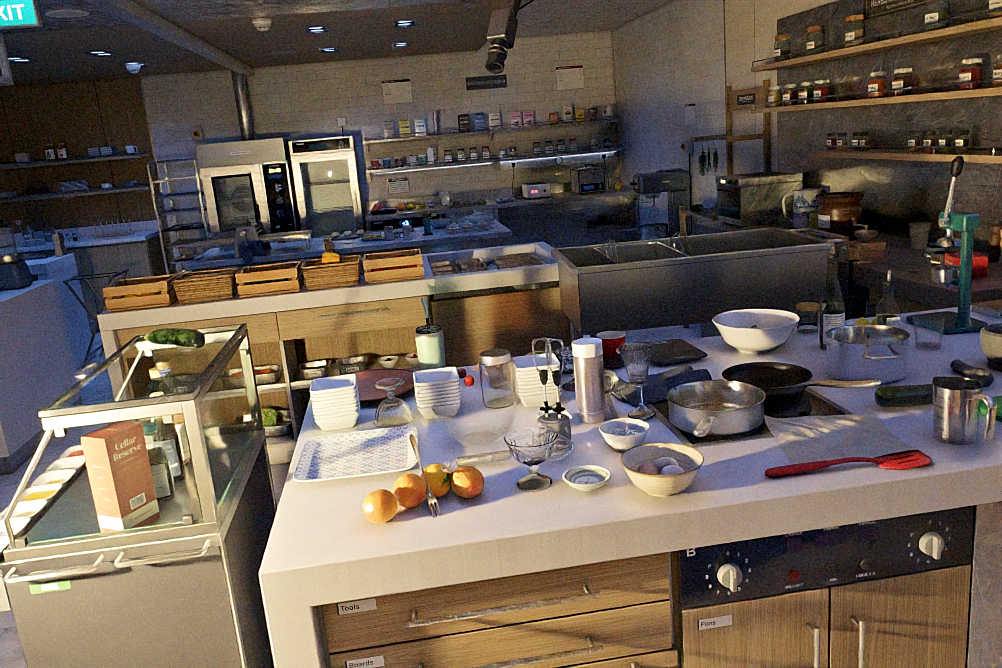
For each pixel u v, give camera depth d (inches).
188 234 341.04
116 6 162.59
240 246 234.06
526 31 325.69
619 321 136.78
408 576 56.52
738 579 60.94
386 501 59.67
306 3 194.19
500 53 87.00
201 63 299.13
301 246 249.73
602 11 286.50
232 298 160.70
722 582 60.81
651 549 58.74
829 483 60.61
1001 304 102.20
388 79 338.45
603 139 348.63
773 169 216.27
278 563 55.96
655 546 58.73
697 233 211.61
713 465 65.45
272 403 182.28
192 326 159.61
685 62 269.01
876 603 63.99
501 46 87.04
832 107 170.19
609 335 94.87
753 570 61.73
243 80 320.51
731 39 232.47
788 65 188.38
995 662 66.97
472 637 59.63
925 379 80.90
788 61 186.11
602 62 349.14
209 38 237.68
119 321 156.31
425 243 239.83
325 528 60.48
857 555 62.74
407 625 56.86
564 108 342.83
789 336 93.85
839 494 59.93
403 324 165.43
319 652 57.11
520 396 81.58
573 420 78.13
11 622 119.31
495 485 65.28
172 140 331.98
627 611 60.98
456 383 80.64
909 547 63.25
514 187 355.79
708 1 245.17
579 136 354.81
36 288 200.45
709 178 260.20
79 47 232.95
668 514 58.31
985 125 137.67
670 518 58.40
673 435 72.31
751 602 62.34
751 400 75.78
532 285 168.94
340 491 66.72
